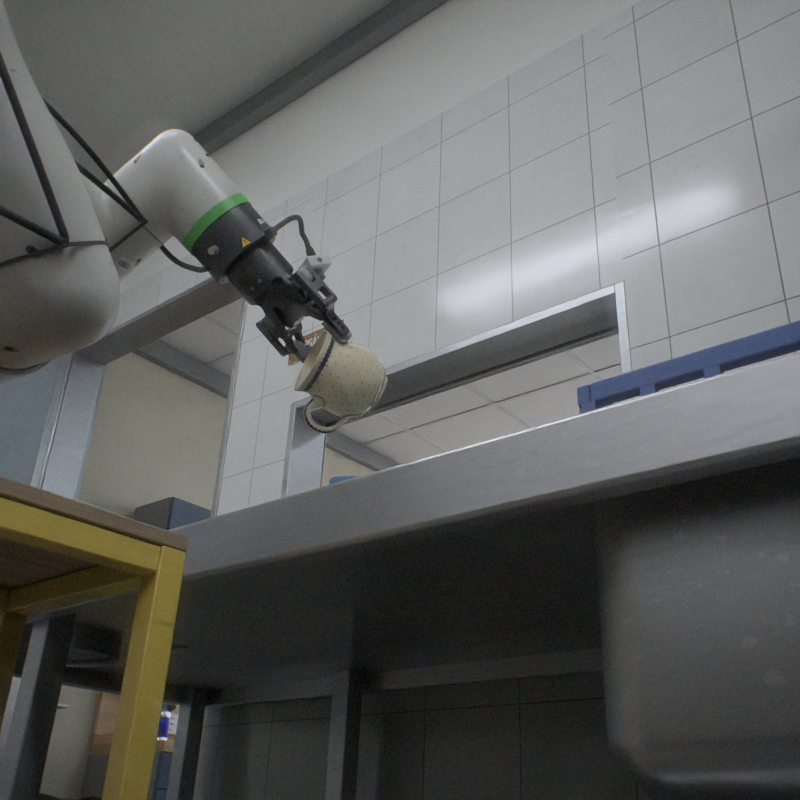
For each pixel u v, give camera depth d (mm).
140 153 1109
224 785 1822
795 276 1435
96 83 2838
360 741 1641
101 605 1094
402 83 2400
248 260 1108
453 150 2140
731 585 668
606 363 4333
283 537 895
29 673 1163
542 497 712
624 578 728
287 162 2637
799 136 1531
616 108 1840
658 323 1570
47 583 994
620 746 687
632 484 672
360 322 2117
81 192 810
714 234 1566
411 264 2077
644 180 1717
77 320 791
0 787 1105
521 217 1899
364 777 1604
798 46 1604
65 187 790
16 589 1037
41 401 2925
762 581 654
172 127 3002
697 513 707
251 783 1776
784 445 602
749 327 1453
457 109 2192
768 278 1465
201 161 1110
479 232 1967
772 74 1618
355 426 5094
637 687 685
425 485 797
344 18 2579
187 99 2885
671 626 685
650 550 721
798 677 614
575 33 2018
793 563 645
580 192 1815
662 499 731
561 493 702
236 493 2174
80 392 3040
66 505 799
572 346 1826
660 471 654
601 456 690
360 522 832
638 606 709
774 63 1624
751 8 1709
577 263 1746
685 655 670
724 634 657
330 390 1098
